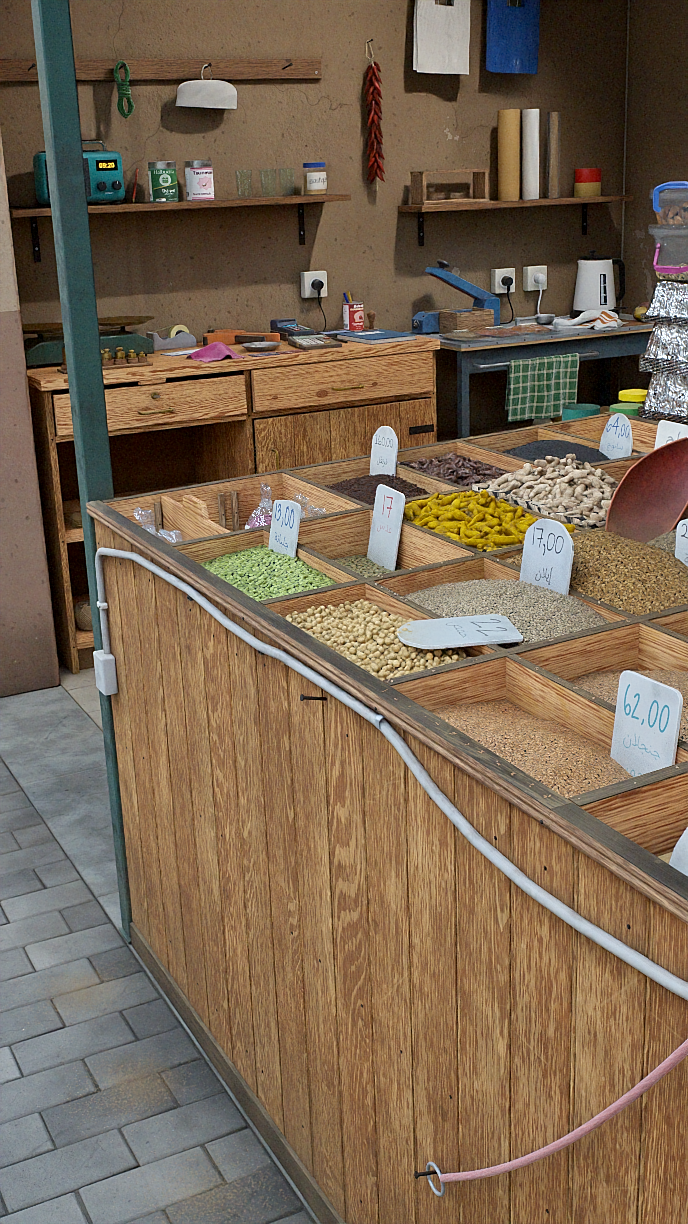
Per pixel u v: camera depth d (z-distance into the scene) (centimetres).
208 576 189.4
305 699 158.4
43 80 216.9
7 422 371.7
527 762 133.8
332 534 217.2
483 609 168.4
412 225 473.0
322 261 461.1
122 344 412.1
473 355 447.5
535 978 127.3
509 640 157.4
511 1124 137.0
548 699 147.0
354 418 425.1
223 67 426.7
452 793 135.9
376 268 471.0
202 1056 230.1
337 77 446.6
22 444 375.2
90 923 271.3
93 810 319.4
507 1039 134.4
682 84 471.8
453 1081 146.9
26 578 385.6
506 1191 140.3
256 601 177.7
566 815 116.7
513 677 152.7
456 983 142.6
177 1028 237.9
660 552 179.3
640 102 492.5
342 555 219.1
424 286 481.3
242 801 192.7
